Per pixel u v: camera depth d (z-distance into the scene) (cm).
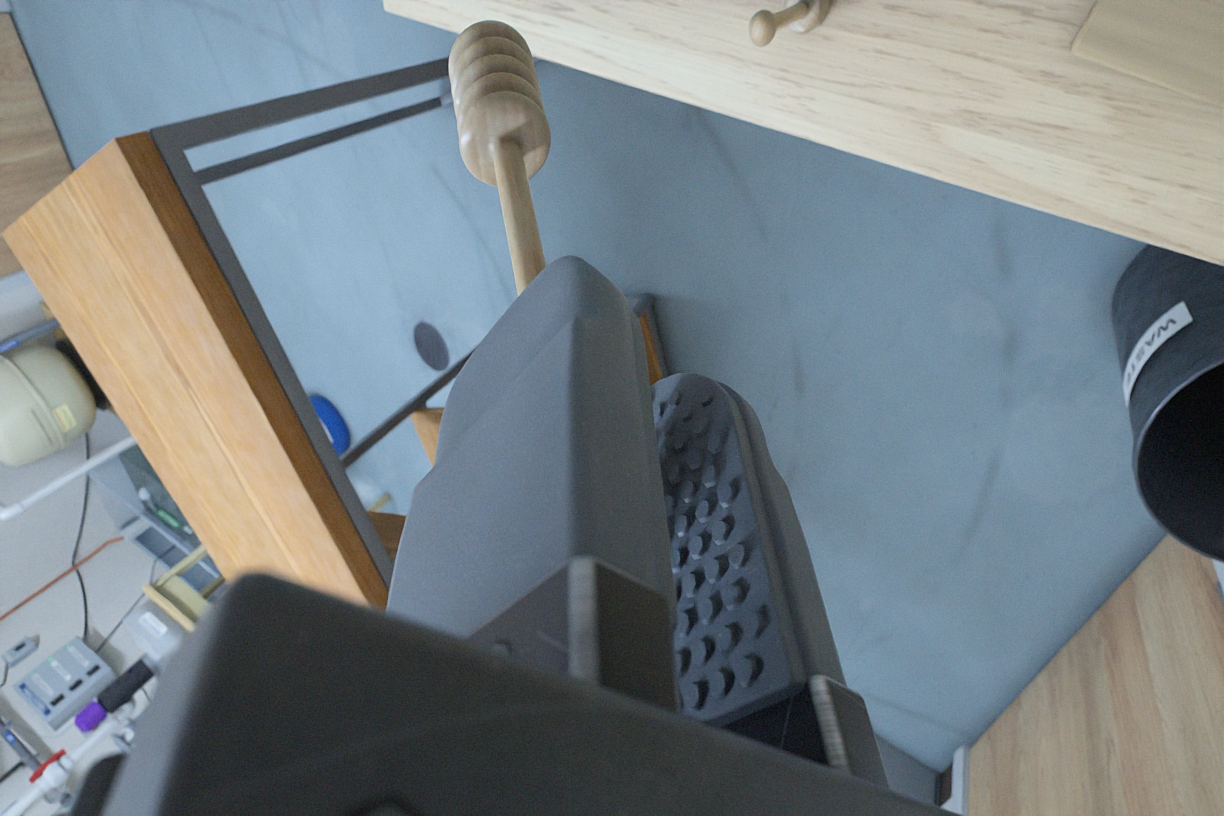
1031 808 130.2
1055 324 112.6
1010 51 30.0
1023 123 31.1
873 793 5.2
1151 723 104.6
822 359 138.9
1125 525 122.7
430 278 192.7
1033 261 109.8
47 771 227.7
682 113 129.0
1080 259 106.2
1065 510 127.2
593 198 149.5
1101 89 29.0
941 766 179.2
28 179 266.5
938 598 152.9
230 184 223.6
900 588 157.3
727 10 35.4
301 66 178.2
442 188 172.6
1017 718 149.6
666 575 5.7
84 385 272.8
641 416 6.6
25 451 257.7
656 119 132.4
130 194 63.7
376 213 191.3
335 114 180.3
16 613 312.6
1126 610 122.7
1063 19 28.6
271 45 180.4
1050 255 108.1
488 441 7.2
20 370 254.0
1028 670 149.5
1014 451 126.9
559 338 6.9
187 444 89.8
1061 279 108.9
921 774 179.9
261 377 72.0
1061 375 116.0
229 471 86.4
